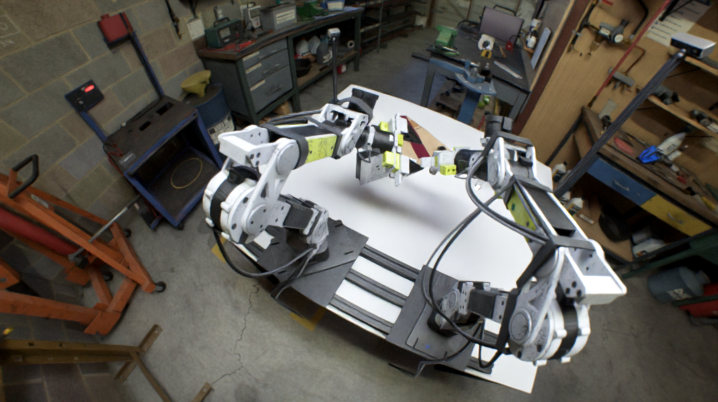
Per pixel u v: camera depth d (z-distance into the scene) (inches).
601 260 6.04
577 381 33.36
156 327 40.65
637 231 48.89
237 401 34.18
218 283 50.37
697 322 34.09
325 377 39.56
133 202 41.20
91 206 43.78
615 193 51.30
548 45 33.96
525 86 44.06
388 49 137.08
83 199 41.03
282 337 44.35
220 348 40.94
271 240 24.75
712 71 17.65
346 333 45.75
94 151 40.50
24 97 22.84
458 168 19.35
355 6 84.93
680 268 36.87
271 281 48.48
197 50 56.21
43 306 20.12
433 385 38.08
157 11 38.99
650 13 22.31
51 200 27.47
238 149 9.46
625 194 35.17
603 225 49.35
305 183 31.70
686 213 26.77
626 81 31.92
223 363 38.93
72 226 29.27
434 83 109.65
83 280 38.87
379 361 41.98
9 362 13.12
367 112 18.29
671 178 28.50
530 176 11.99
